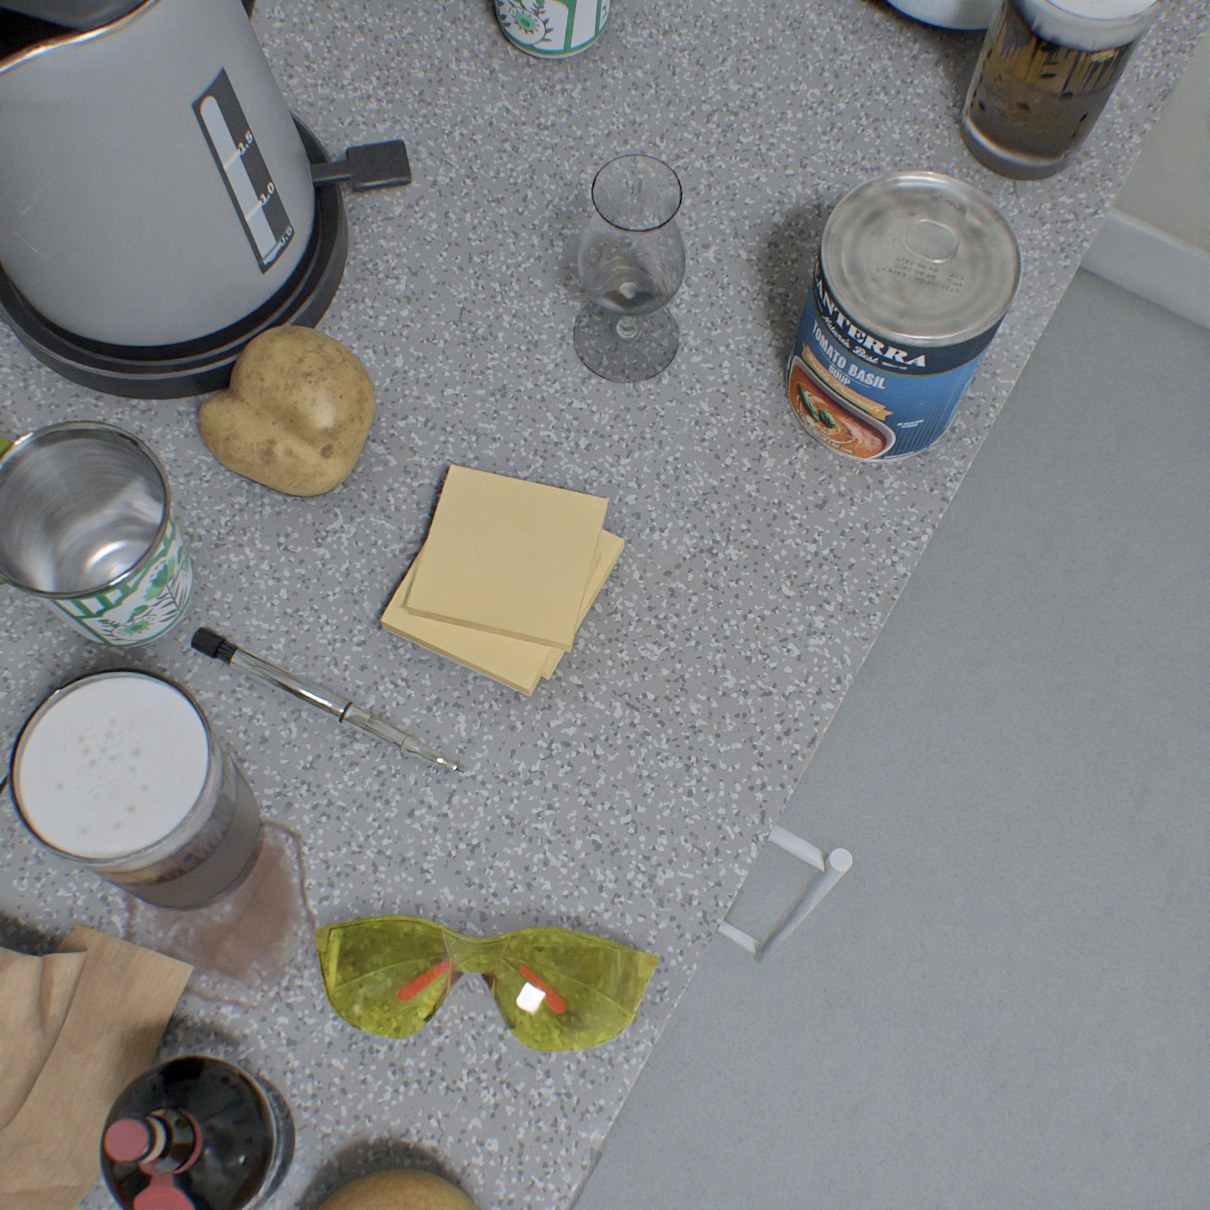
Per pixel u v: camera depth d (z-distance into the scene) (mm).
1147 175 1700
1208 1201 1485
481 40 827
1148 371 1816
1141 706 1665
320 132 802
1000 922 1576
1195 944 1574
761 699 698
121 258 660
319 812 673
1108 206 801
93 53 566
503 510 700
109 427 632
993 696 1664
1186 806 1626
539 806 677
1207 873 1601
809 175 802
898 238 660
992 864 1597
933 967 1557
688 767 685
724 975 1548
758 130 812
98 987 640
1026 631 1692
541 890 664
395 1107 630
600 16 803
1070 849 1605
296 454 684
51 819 549
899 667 1672
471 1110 630
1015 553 1726
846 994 1545
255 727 686
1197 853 1608
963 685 1667
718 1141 1491
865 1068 1520
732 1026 1530
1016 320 774
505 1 787
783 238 788
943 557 1721
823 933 1566
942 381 673
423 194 791
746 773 685
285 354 684
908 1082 1516
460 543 692
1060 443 1778
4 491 634
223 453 690
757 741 691
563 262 778
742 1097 1506
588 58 825
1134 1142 1502
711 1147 1488
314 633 703
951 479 741
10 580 606
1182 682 1676
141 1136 469
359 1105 630
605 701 695
